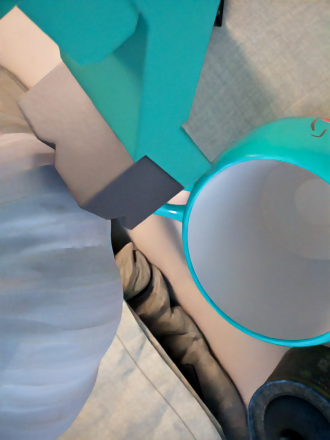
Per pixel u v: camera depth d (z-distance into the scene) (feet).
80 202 0.171
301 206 1.091
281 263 1.040
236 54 1.143
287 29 1.073
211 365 1.258
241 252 1.008
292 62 1.076
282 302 0.939
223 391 1.250
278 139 0.772
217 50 1.168
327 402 0.947
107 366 1.120
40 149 0.204
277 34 1.086
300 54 1.065
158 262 1.354
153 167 0.178
